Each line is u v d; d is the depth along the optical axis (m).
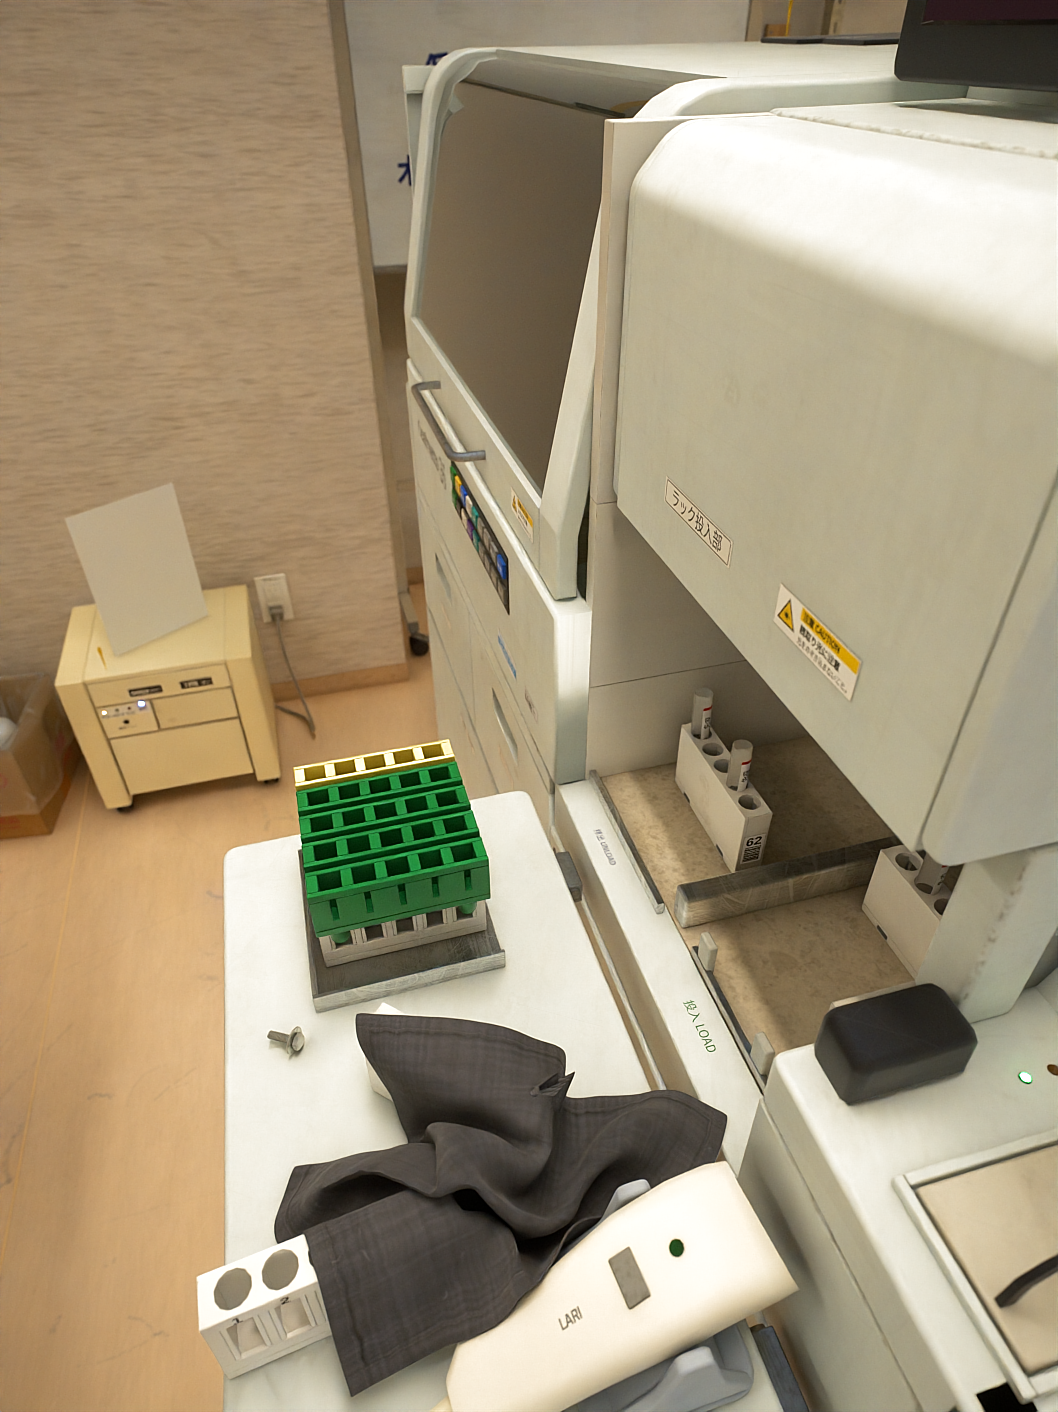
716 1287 0.412
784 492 0.409
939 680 0.328
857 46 0.925
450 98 1.031
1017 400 0.273
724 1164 0.464
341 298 1.745
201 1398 1.127
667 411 0.517
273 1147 0.545
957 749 0.326
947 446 0.304
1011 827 0.350
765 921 0.677
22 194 1.523
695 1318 0.408
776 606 0.433
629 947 0.662
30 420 1.725
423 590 2.701
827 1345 0.435
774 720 0.826
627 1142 0.515
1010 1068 0.432
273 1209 0.517
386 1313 0.435
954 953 0.429
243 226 1.632
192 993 1.581
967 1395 0.332
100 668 1.735
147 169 1.547
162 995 1.579
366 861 0.580
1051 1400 0.332
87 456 1.790
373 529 2.048
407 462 2.494
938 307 0.299
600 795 0.776
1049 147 0.361
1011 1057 0.436
